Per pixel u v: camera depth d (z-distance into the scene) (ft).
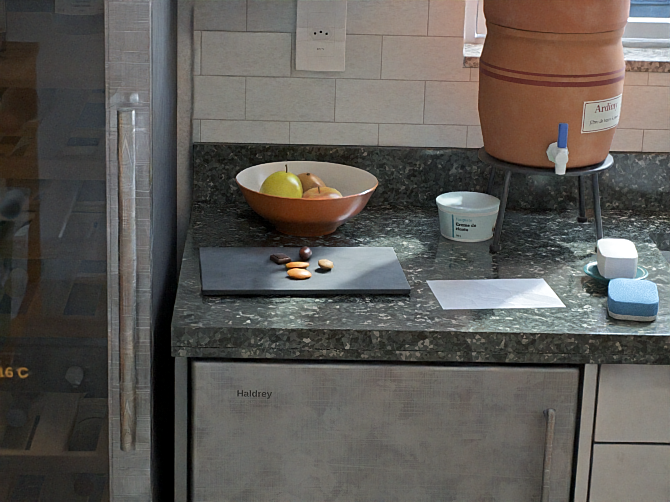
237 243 8.795
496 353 7.693
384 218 9.308
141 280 7.385
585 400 7.890
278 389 7.807
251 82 9.359
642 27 9.735
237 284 8.063
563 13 8.371
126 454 7.632
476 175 9.514
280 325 7.653
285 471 7.933
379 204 9.548
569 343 7.688
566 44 8.443
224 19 9.249
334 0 9.207
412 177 9.505
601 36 8.483
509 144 8.686
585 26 8.407
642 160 9.518
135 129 7.180
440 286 8.236
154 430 7.882
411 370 7.799
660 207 9.605
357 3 9.246
